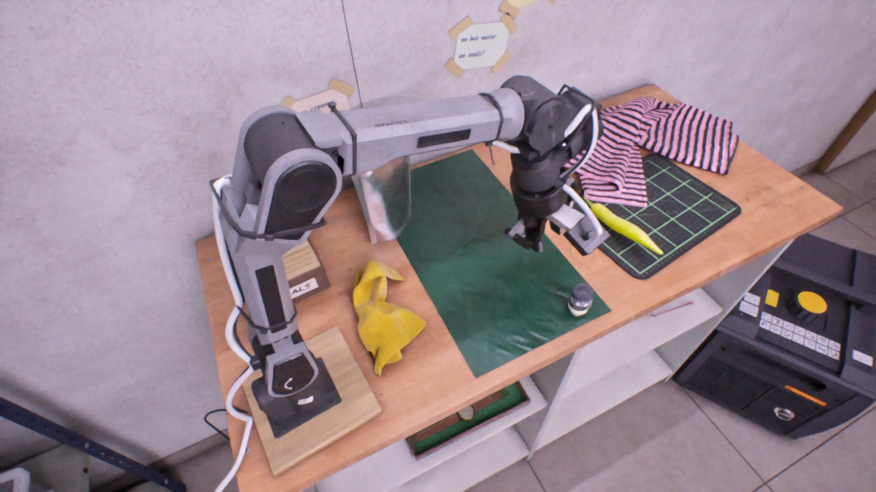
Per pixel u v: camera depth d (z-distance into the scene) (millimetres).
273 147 351
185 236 869
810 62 1472
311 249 774
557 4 879
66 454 994
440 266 811
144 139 710
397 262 822
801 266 1374
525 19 870
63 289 831
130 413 1169
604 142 987
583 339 710
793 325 1249
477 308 752
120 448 1257
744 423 1456
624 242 827
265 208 353
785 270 1293
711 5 1075
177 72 665
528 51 927
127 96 658
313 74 759
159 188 778
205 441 1420
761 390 1327
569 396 1435
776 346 1219
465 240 847
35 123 630
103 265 833
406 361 698
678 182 922
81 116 649
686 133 1014
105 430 1172
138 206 784
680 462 1390
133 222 800
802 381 1239
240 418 601
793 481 1345
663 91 1137
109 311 912
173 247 874
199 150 762
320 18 702
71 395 1029
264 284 431
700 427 1453
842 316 1261
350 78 794
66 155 676
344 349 699
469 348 706
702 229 840
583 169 940
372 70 802
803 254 1402
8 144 633
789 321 1258
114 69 627
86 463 1000
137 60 632
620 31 1002
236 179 403
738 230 839
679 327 1158
